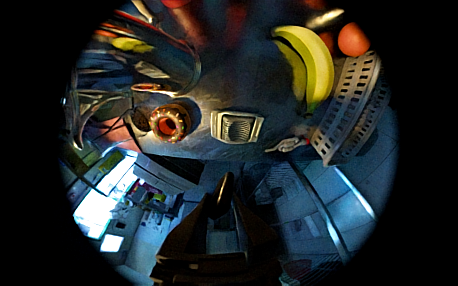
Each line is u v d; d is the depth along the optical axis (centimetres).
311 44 7.1
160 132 16.0
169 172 81.0
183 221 5.5
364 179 20.0
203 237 6.1
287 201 88.2
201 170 116.6
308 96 14.5
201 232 6.0
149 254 108.3
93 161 83.0
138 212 187.1
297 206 71.0
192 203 264.4
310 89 13.2
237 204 8.1
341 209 28.6
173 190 109.7
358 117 8.3
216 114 16.6
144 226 169.3
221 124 19.1
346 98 10.9
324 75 9.3
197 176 104.8
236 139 19.3
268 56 11.7
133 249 96.8
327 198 42.6
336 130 14.2
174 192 114.5
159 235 169.7
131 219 149.5
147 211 114.2
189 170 100.3
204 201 8.7
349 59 7.4
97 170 87.9
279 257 51.4
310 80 12.4
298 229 45.0
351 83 8.9
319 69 9.3
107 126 16.1
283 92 15.6
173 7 5.3
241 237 6.0
